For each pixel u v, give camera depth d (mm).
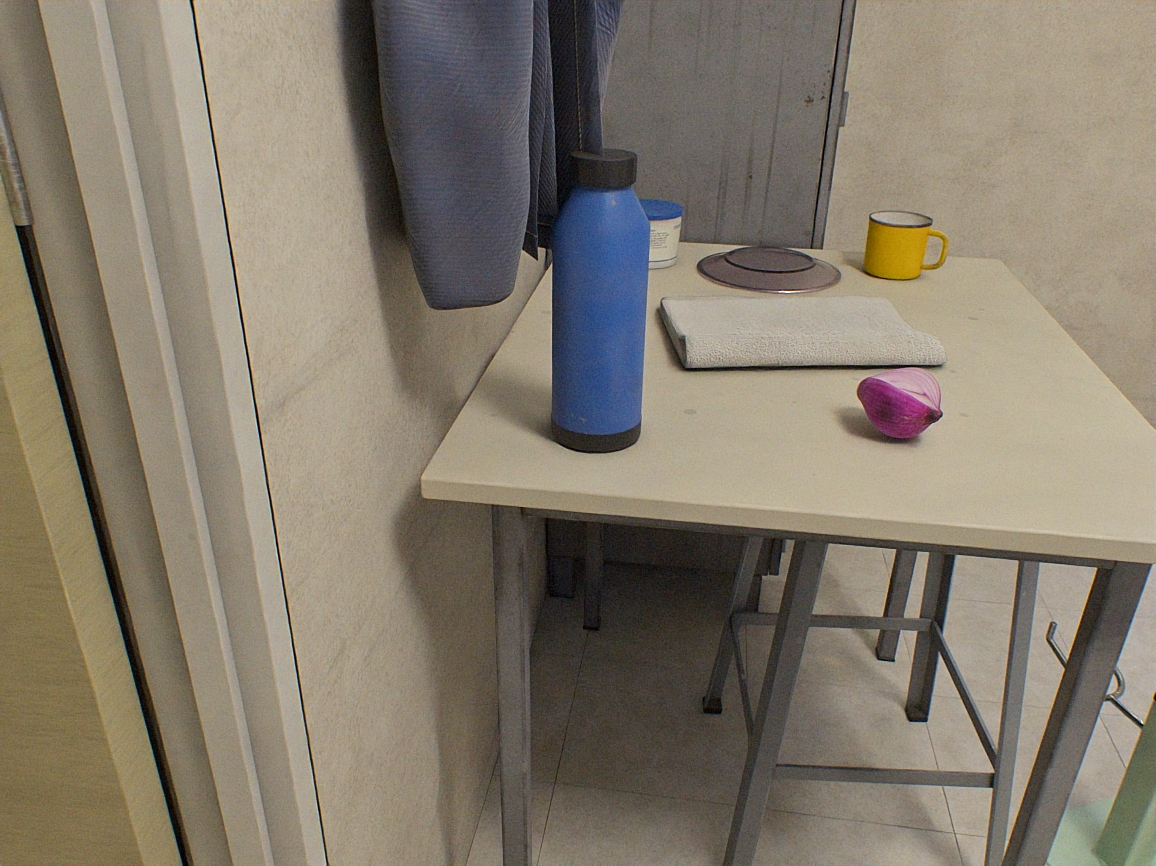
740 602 1486
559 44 755
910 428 854
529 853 1092
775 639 1148
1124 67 1845
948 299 1262
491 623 1363
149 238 505
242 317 563
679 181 1472
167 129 479
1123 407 956
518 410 928
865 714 1594
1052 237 2008
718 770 1478
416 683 994
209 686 639
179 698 666
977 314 1208
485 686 1356
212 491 579
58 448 558
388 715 905
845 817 1400
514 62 694
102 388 556
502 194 736
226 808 694
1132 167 1923
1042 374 1031
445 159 707
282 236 600
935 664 1508
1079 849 1349
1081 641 856
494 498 803
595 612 1766
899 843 1360
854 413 933
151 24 456
